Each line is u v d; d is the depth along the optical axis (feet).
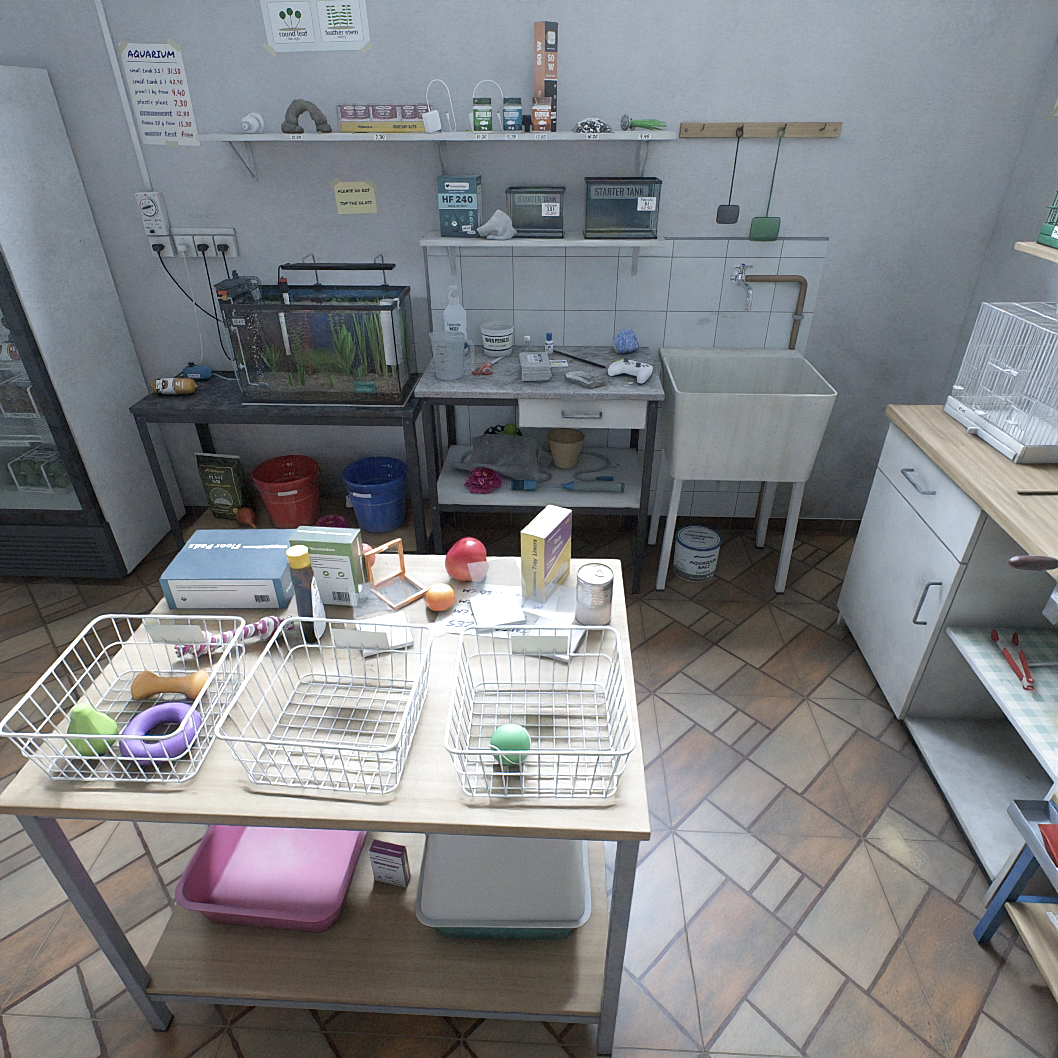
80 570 9.002
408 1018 4.807
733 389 8.734
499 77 7.457
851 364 8.934
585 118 7.317
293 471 9.776
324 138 7.197
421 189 8.081
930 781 6.472
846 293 8.470
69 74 7.636
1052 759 4.865
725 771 6.579
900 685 6.729
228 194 8.211
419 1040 4.694
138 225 8.448
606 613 4.484
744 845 5.920
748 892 5.567
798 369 8.541
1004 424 5.973
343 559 4.482
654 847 5.908
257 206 8.267
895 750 6.785
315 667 4.200
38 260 7.486
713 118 7.562
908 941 5.236
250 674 3.555
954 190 7.820
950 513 5.931
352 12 7.210
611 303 8.648
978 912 5.421
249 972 4.556
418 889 4.672
